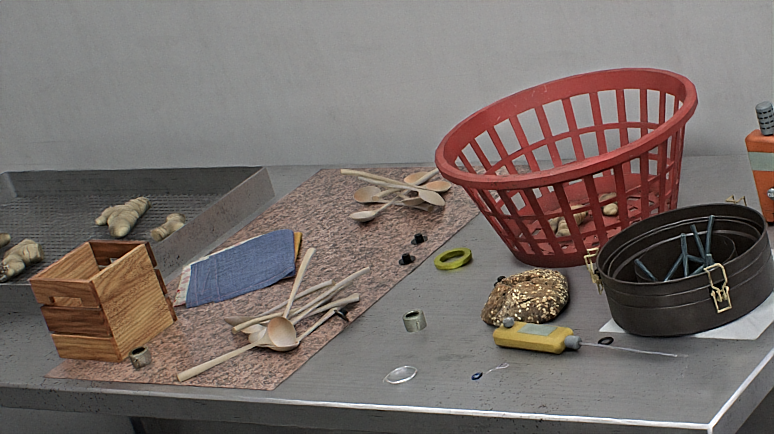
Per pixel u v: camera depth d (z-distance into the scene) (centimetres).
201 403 266.7
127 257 283.0
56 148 371.3
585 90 291.7
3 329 305.1
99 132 363.5
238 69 339.5
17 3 358.4
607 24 298.5
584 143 310.9
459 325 265.6
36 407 284.9
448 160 277.5
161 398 270.3
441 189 310.5
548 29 304.2
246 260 301.4
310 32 327.8
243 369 270.0
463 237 292.0
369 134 331.8
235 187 331.6
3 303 309.5
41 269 323.0
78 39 355.0
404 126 327.2
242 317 279.7
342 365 263.6
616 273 257.1
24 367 289.8
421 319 266.9
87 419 404.6
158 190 341.0
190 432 390.5
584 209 266.3
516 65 310.3
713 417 226.9
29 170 355.6
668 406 231.8
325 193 322.4
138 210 331.2
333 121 334.4
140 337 285.3
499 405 242.5
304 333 274.1
